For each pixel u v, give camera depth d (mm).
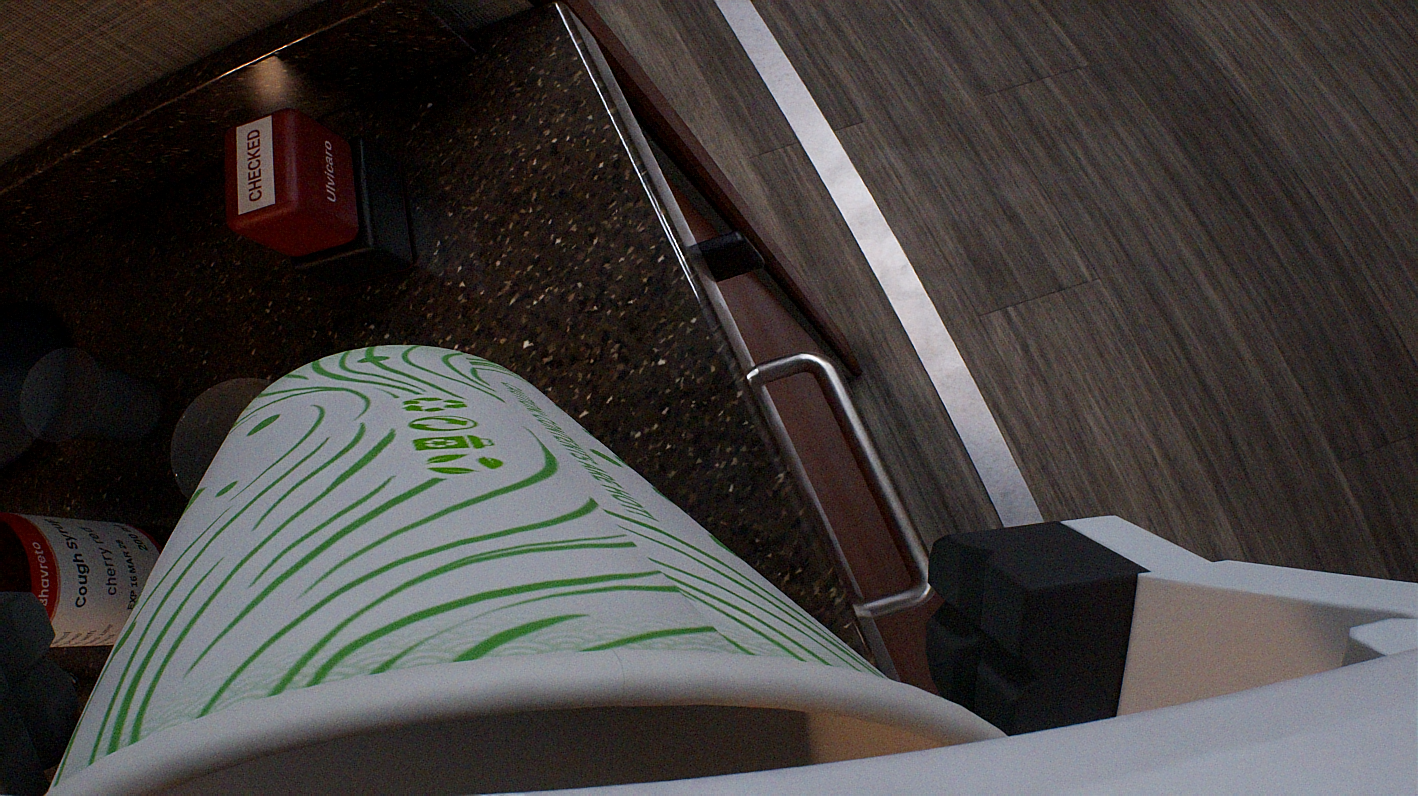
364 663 58
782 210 1337
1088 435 1181
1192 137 1220
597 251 373
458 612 64
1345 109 1172
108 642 357
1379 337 1109
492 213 388
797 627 75
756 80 1389
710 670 56
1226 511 1119
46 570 315
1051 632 70
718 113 1391
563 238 378
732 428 347
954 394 1230
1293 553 1087
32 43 331
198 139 406
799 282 936
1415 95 1148
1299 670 61
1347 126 1167
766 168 1355
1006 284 1244
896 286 1276
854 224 1307
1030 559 75
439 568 71
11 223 416
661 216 371
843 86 1354
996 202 1268
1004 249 1253
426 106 408
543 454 104
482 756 136
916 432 1233
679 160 590
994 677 75
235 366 404
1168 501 1140
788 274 846
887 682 62
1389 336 1105
